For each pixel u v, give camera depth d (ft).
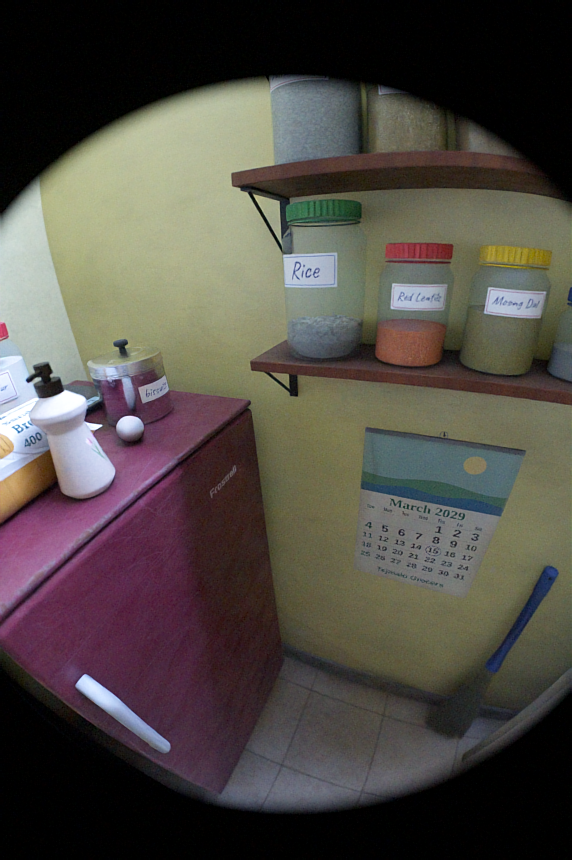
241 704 2.880
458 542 2.343
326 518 2.763
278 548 3.236
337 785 3.039
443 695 3.583
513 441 1.848
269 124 1.472
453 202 1.387
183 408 2.086
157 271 2.173
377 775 3.096
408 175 1.156
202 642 2.042
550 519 1.988
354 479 2.440
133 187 1.909
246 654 2.799
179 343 2.419
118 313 2.496
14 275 2.216
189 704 1.982
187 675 1.918
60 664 1.059
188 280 2.123
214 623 2.160
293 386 2.216
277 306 1.991
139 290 2.310
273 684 3.793
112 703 1.139
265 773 3.191
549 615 2.378
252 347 2.202
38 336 2.529
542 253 1.088
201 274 2.067
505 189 1.235
